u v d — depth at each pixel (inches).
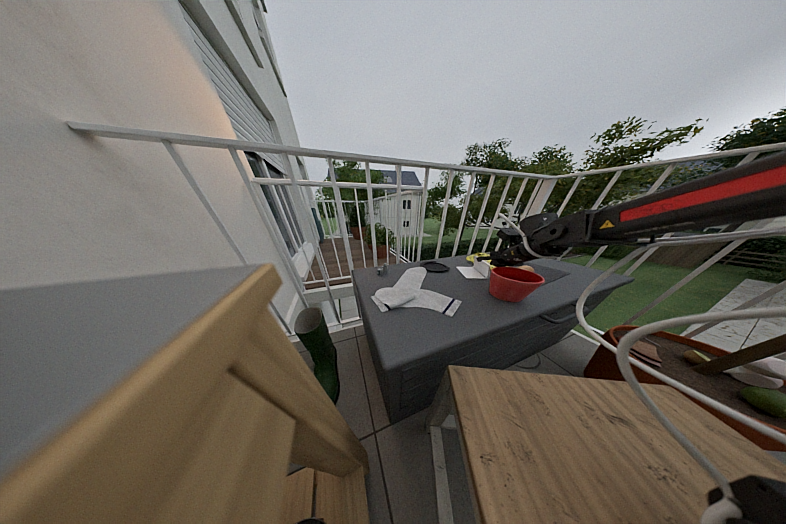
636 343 19.25
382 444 16.97
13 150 8.62
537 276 14.85
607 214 7.26
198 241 18.75
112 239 11.64
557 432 7.33
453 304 14.99
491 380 9.56
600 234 7.54
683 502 5.58
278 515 2.52
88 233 10.58
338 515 9.68
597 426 7.53
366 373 24.29
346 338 30.85
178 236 16.52
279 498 2.63
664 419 4.67
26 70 9.59
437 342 10.82
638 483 5.97
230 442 2.00
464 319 13.06
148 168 15.12
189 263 17.06
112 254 11.47
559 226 9.26
